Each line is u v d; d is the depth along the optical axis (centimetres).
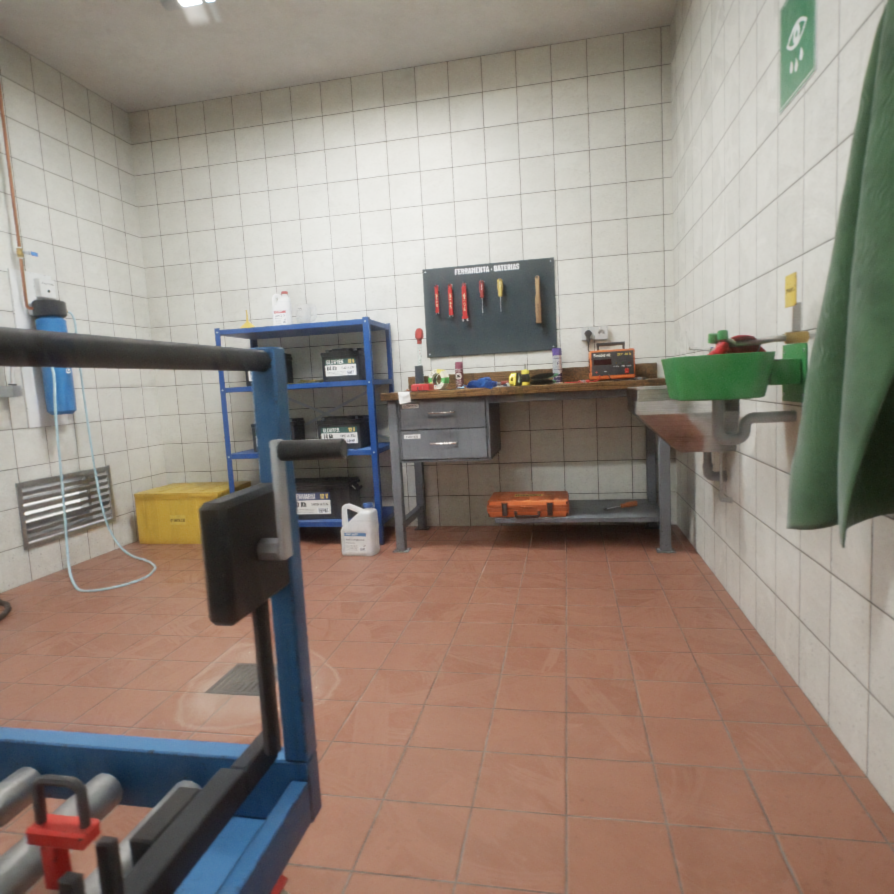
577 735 154.8
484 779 139.6
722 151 234.7
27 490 334.4
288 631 93.3
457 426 321.9
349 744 156.3
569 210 353.4
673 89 329.2
